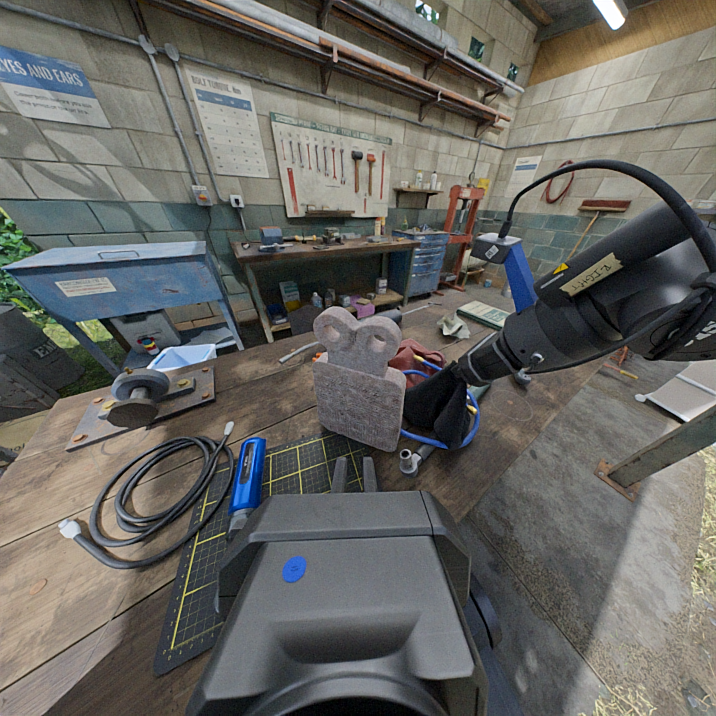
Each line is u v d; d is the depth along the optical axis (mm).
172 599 254
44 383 1434
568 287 194
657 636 754
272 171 1848
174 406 471
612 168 140
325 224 2317
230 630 64
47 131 1221
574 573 877
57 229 1406
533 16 2419
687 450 918
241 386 542
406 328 821
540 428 473
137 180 1482
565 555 921
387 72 1764
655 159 2155
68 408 471
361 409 359
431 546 90
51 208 1354
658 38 1986
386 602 71
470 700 57
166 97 1361
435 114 2354
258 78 1528
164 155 1489
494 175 3324
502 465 402
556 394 560
